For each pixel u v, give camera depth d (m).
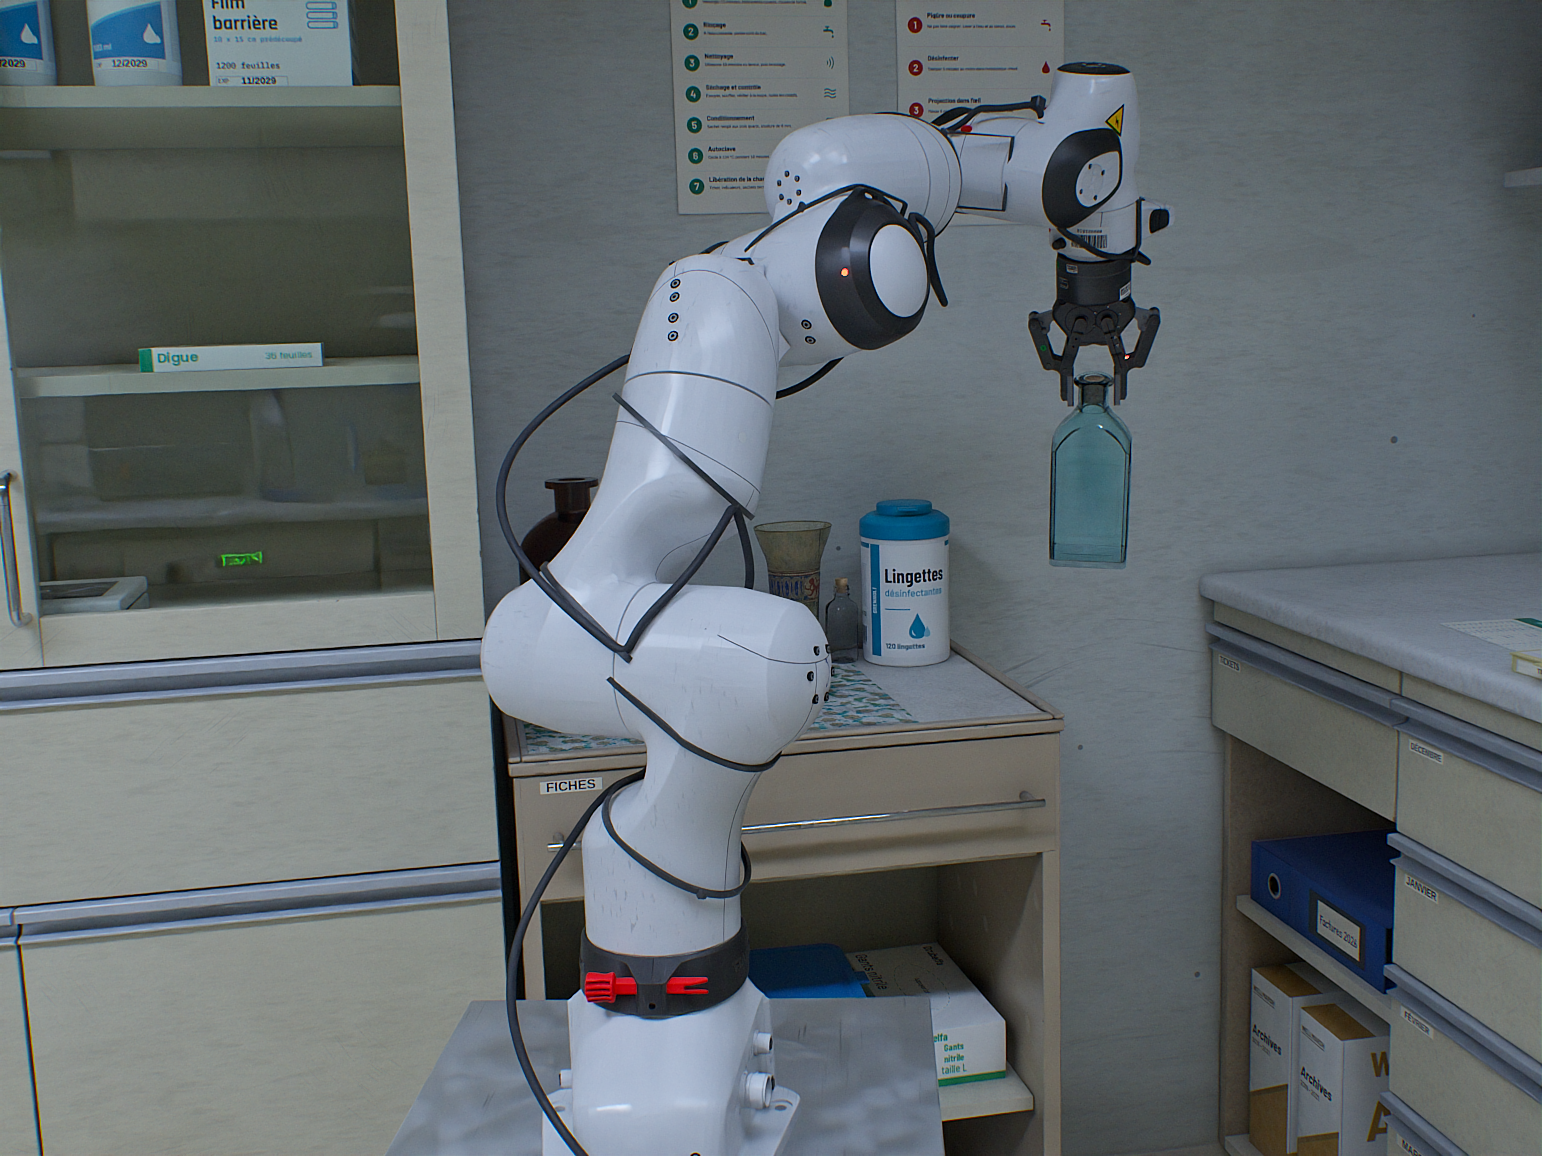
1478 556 2.207
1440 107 2.106
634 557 1.130
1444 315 2.152
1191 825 2.197
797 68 1.938
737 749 1.078
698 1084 1.076
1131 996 2.220
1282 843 2.161
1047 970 1.735
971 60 1.976
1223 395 2.110
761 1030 1.173
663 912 1.110
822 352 1.239
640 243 1.936
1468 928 1.634
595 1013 1.124
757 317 1.164
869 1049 1.280
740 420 1.139
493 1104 1.210
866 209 1.203
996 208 1.549
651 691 1.078
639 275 1.941
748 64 1.926
